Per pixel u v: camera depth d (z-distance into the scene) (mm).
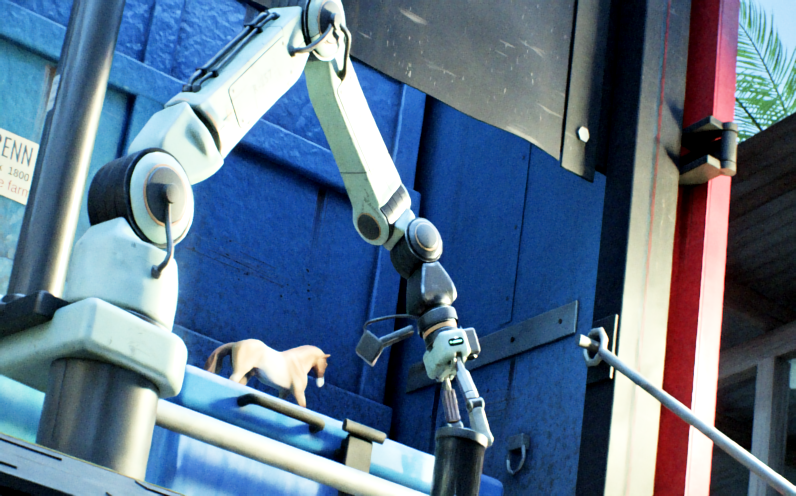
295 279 2786
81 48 1386
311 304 2794
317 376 2389
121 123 2651
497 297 2629
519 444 2405
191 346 2614
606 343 2212
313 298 2799
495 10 2307
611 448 2166
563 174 2546
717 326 2312
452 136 2952
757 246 4986
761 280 5203
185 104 1332
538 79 2322
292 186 2822
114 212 1276
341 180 2862
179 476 1985
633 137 2323
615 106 2393
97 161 2611
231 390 2053
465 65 2254
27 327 1274
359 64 2968
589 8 2421
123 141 2646
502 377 2541
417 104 3000
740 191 4679
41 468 676
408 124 2978
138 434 1224
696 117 2440
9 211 2502
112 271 1240
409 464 2188
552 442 2355
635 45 2389
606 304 2266
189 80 1375
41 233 1328
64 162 1351
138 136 1343
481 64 2270
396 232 1608
